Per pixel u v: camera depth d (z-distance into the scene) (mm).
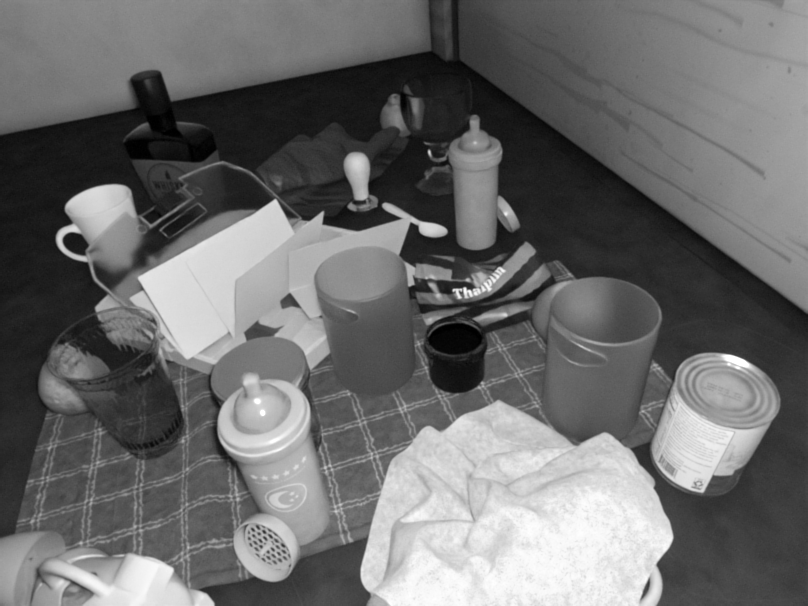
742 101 688
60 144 1283
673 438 503
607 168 991
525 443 560
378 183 1018
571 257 806
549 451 534
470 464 534
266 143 1189
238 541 494
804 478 526
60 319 802
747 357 640
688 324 687
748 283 736
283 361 534
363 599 479
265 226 725
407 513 513
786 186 661
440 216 918
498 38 1235
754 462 542
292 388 459
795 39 605
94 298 833
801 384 606
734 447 470
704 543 489
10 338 780
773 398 472
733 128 710
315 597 484
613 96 916
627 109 892
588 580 410
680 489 526
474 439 577
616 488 444
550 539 419
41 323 799
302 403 447
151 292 638
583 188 944
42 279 882
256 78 1455
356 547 514
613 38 880
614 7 859
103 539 537
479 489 496
